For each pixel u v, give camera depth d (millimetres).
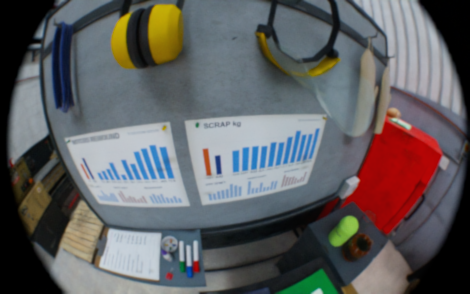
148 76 233
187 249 385
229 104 305
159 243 392
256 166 403
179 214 433
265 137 365
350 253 339
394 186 446
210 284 806
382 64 341
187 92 271
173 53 168
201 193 405
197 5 184
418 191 272
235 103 307
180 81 257
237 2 196
